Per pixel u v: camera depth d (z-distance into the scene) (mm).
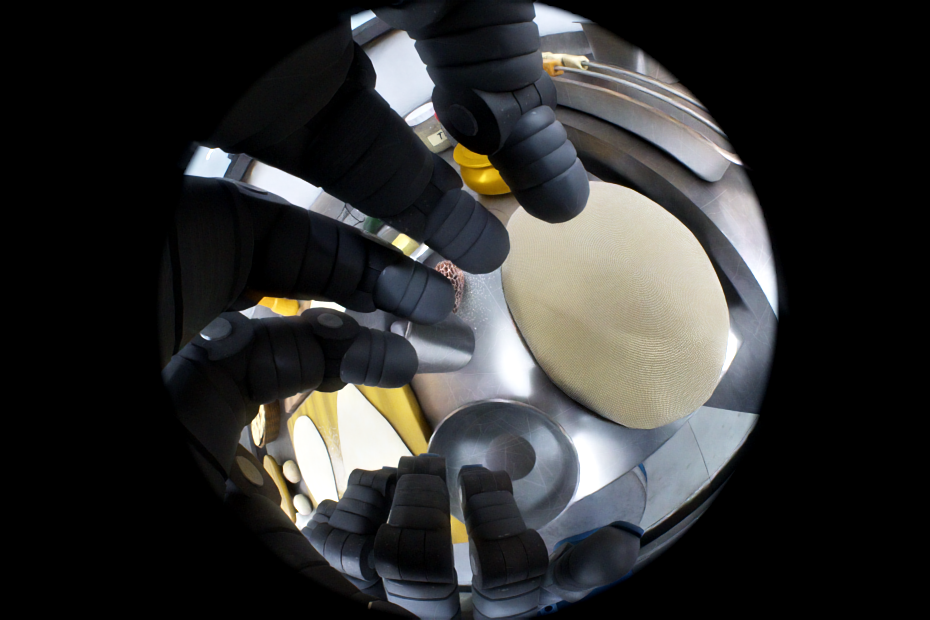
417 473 72
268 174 291
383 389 250
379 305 63
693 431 508
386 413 239
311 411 315
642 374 116
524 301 178
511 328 225
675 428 118
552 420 133
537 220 189
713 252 120
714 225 101
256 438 379
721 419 422
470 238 53
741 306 102
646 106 95
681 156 111
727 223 90
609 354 131
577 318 148
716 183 96
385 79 269
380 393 251
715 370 86
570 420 173
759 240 60
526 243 188
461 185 51
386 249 55
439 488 63
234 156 190
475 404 160
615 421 130
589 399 137
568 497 109
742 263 80
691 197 117
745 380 104
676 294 111
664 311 114
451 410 227
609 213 152
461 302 260
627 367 123
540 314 167
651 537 357
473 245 55
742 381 111
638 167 161
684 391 97
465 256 57
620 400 123
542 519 112
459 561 738
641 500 379
